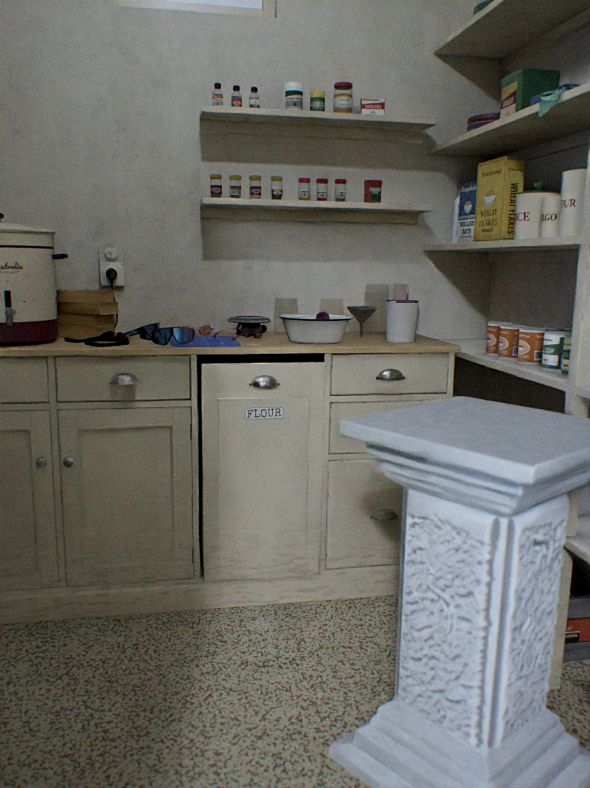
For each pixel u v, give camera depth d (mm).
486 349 2323
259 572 2333
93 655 2046
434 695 1489
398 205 2520
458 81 2630
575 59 2212
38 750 1644
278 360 2704
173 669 1982
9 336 2102
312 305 2697
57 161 2432
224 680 1934
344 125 2534
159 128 2471
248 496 2270
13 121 2382
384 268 2720
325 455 2308
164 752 1645
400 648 1546
